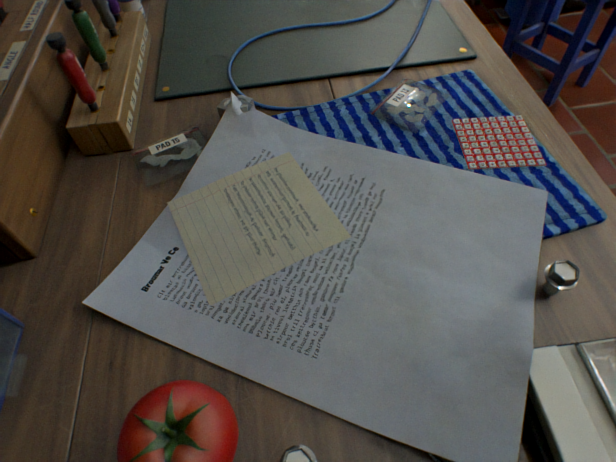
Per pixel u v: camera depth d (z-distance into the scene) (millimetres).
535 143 352
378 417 234
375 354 255
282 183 340
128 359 265
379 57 441
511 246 293
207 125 397
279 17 501
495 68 427
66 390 255
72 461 232
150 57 473
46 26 381
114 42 431
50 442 238
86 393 254
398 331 261
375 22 483
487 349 240
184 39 483
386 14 493
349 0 518
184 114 409
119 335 275
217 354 262
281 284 284
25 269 310
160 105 419
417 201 321
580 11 2008
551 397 216
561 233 302
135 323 276
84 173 367
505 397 221
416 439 222
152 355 266
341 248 298
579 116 1564
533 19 1884
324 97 413
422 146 358
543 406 214
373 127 375
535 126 373
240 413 242
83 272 306
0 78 333
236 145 366
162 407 201
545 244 300
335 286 281
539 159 339
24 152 316
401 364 249
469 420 220
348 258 293
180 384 213
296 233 308
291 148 365
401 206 319
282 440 233
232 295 285
